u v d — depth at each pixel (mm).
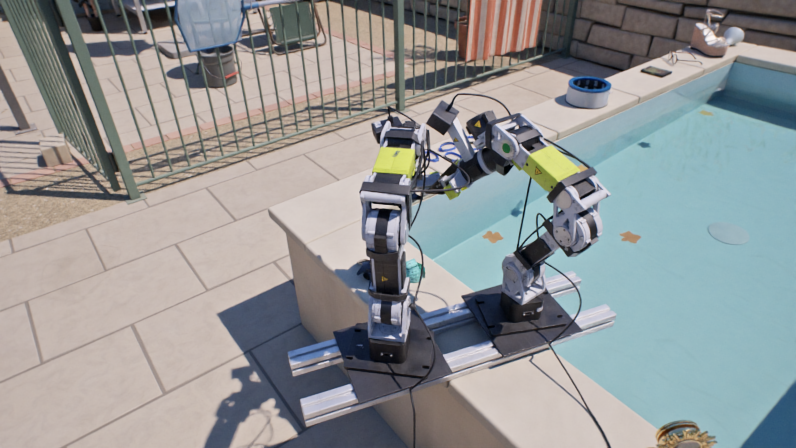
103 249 2411
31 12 2448
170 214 2639
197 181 2904
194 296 2137
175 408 1697
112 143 2561
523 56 4560
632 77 2607
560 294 1323
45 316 2060
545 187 972
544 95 3810
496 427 1035
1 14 6289
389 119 1185
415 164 1053
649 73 2629
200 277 2231
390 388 1058
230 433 1617
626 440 1001
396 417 1540
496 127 1009
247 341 1926
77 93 2426
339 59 4608
